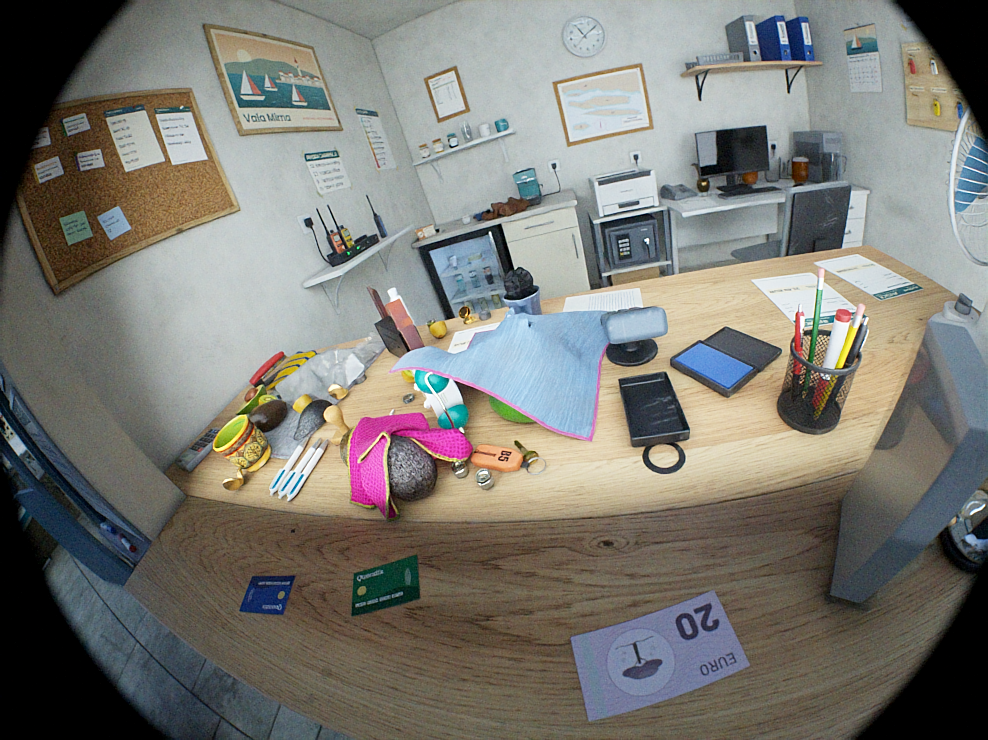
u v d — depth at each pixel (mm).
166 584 348
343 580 335
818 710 120
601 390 500
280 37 1123
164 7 537
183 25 639
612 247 2214
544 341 493
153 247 690
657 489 338
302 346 1243
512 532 345
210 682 809
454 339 788
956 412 92
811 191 1180
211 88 827
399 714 205
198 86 772
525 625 259
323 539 392
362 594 315
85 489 436
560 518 345
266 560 375
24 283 260
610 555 294
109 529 533
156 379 680
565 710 190
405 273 2139
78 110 387
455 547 346
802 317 300
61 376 331
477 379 450
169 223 731
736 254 1787
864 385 336
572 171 2378
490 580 304
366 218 1785
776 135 1958
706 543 272
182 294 782
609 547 301
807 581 205
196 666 865
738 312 561
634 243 2177
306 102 1323
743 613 209
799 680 146
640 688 189
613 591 264
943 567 139
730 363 442
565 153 2311
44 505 796
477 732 186
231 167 955
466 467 427
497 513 371
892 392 307
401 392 656
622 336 440
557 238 2170
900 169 1164
